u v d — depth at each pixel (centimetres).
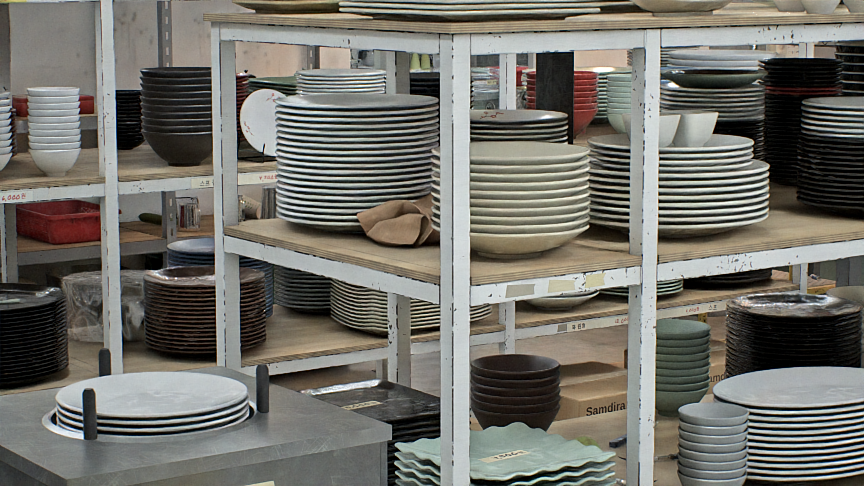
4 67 450.0
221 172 308.0
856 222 312.2
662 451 336.8
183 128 419.9
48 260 614.8
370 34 269.1
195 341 431.7
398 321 331.4
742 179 289.9
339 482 252.7
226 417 255.9
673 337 355.9
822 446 308.7
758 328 365.2
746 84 343.0
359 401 317.3
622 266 274.8
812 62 354.8
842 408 308.5
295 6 296.9
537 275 266.0
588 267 271.1
